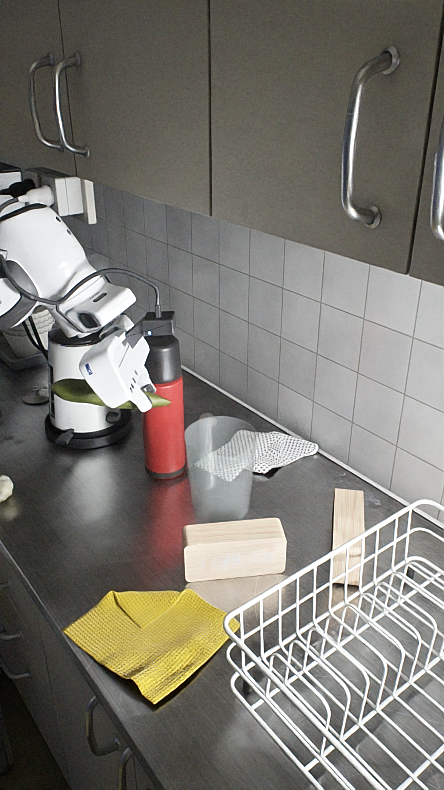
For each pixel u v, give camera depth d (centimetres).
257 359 131.7
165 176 83.4
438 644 83.4
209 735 72.2
